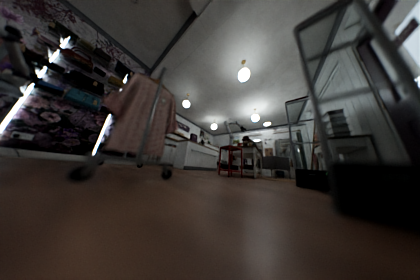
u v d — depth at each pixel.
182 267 0.151
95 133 1.773
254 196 0.622
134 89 0.869
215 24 1.553
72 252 0.153
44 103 1.377
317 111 0.602
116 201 0.352
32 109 1.299
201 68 2.509
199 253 0.179
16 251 0.141
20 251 0.142
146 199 0.401
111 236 0.195
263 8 1.465
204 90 3.238
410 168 0.361
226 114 4.551
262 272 0.155
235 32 1.770
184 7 1.540
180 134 4.754
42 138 1.344
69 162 1.344
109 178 0.690
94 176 0.697
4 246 0.146
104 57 1.756
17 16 1.248
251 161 5.428
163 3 1.520
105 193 0.413
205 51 2.122
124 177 0.784
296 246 0.218
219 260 0.169
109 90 1.979
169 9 1.577
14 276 0.113
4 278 0.110
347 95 0.542
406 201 0.348
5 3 1.186
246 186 0.971
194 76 2.759
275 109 3.815
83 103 1.542
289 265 0.170
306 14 1.470
